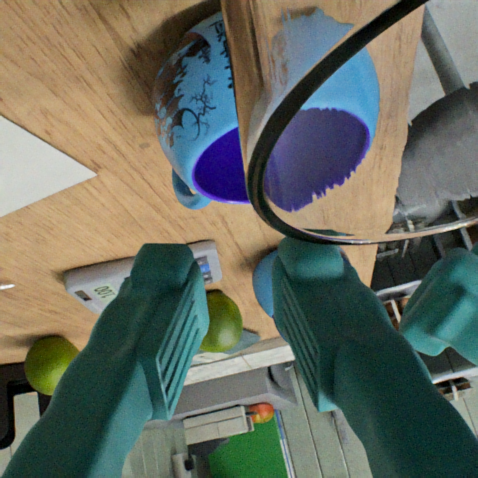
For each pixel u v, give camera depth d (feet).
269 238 1.703
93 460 0.312
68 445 0.315
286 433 7.295
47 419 0.336
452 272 0.526
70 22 0.740
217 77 0.693
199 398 4.442
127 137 1.025
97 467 0.313
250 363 3.660
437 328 0.527
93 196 1.207
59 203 1.202
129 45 0.805
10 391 2.799
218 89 0.694
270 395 4.654
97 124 0.967
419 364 0.355
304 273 0.434
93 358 0.382
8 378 2.434
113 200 1.245
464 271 0.523
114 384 0.358
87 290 1.601
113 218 1.331
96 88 0.878
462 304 0.514
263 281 1.749
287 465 6.408
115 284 1.619
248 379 4.419
